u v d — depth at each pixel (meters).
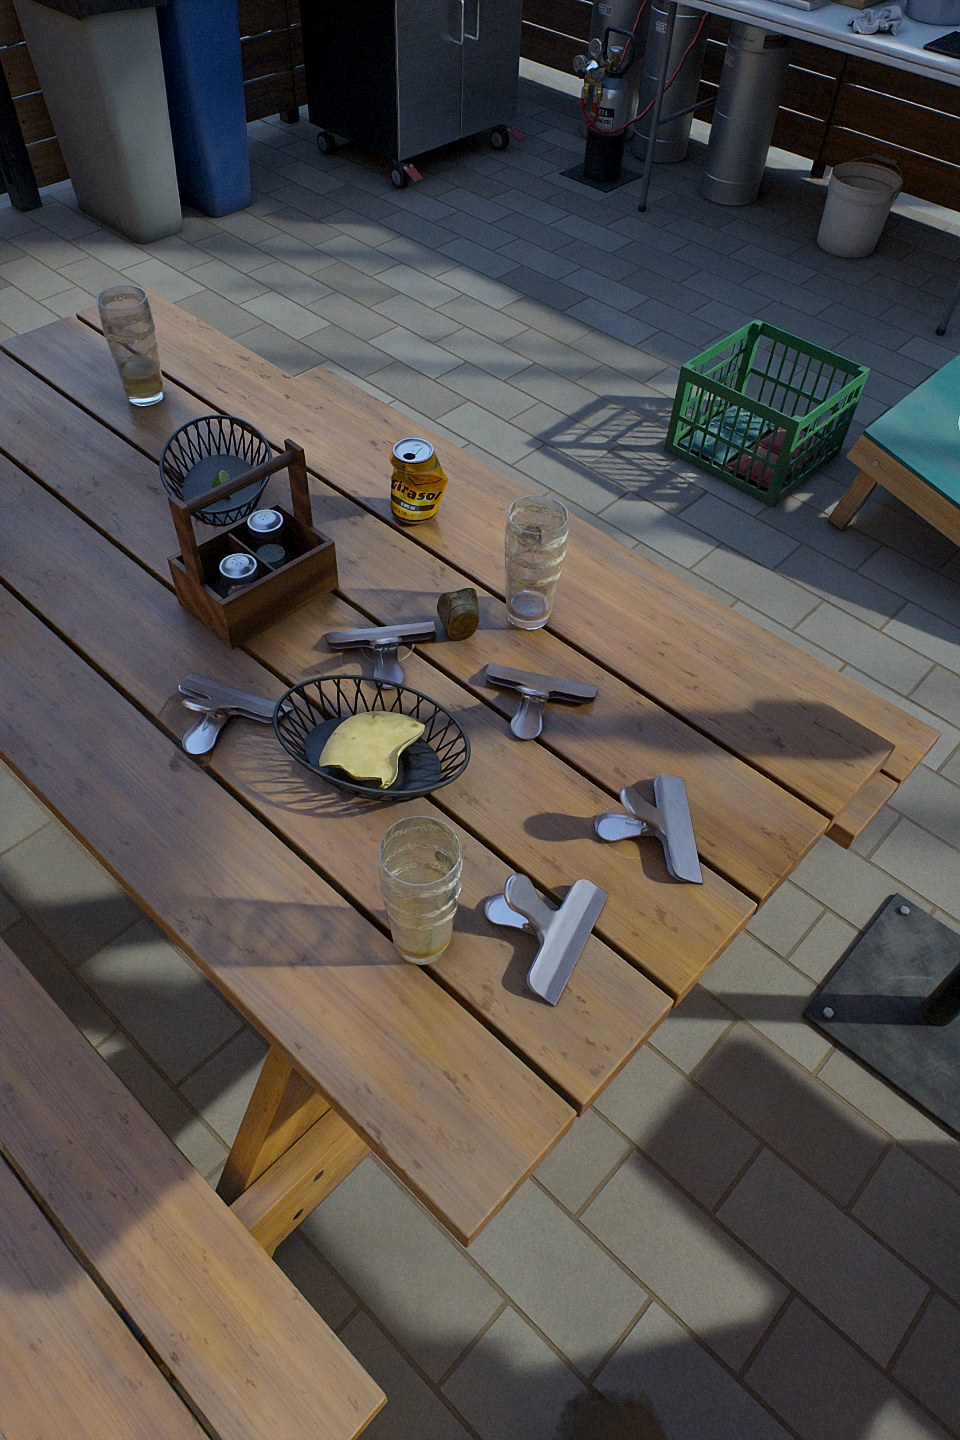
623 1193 1.543
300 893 1.009
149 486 1.419
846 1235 1.516
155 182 3.359
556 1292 1.452
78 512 1.387
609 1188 1.546
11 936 1.780
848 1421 1.365
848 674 2.273
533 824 1.073
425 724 1.133
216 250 3.462
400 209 3.723
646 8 3.865
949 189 3.733
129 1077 1.628
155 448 1.477
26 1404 0.983
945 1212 1.543
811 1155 1.590
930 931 1.845
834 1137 1.609
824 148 3.961
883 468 2.395
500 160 4.047
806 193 3.955
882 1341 1.428
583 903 1.003
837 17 2.999
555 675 1.214
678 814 1.080
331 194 3.783
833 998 1.753
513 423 2.859
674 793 1.097
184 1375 1.003
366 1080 0.890
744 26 3.428
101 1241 1.078
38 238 3.470
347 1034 0.917
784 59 3.492
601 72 3.618
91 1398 0.988
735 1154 1.586
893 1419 1.369
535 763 1.127
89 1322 1.030
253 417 1.537
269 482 1.435
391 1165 0.862
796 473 2.757
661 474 2.730
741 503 2.662
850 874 1.929
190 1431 0.974
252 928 0.982
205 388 1.583
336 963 0.962
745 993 1.763
